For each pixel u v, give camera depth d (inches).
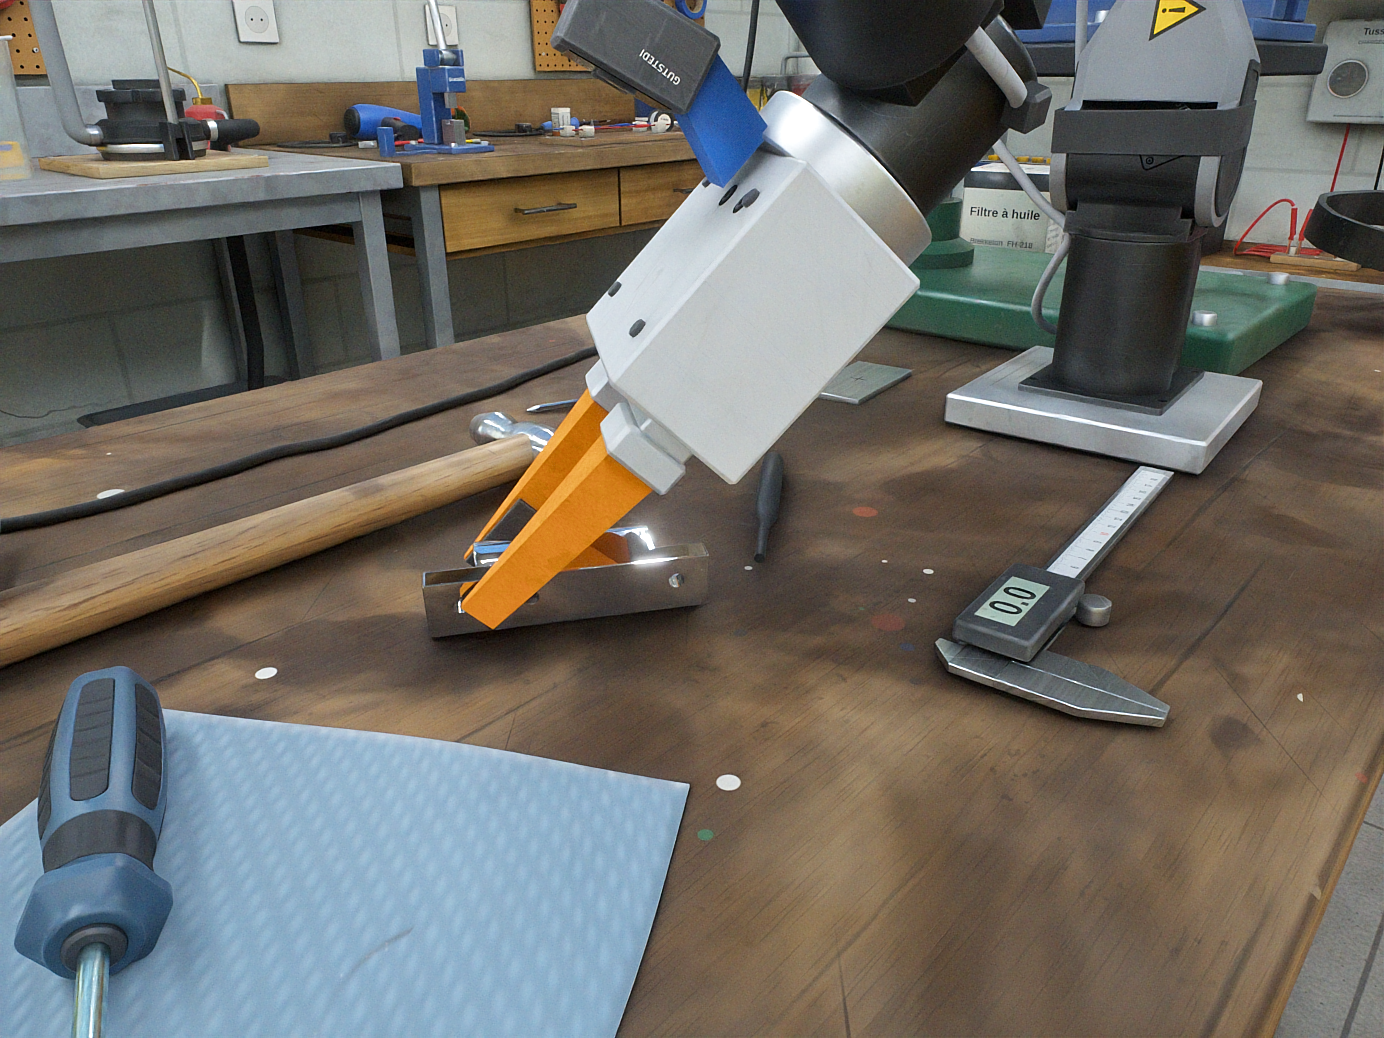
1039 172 37.17
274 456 20.71
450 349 28.84
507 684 13.15
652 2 10.85
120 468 20.35
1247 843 10.41
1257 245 100.66
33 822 10.69
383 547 16.93
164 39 77.21
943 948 9.19
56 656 13.83
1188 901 9.69
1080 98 20.38
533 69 102.83
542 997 8.65
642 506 18.47
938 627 14.44
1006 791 11.17
